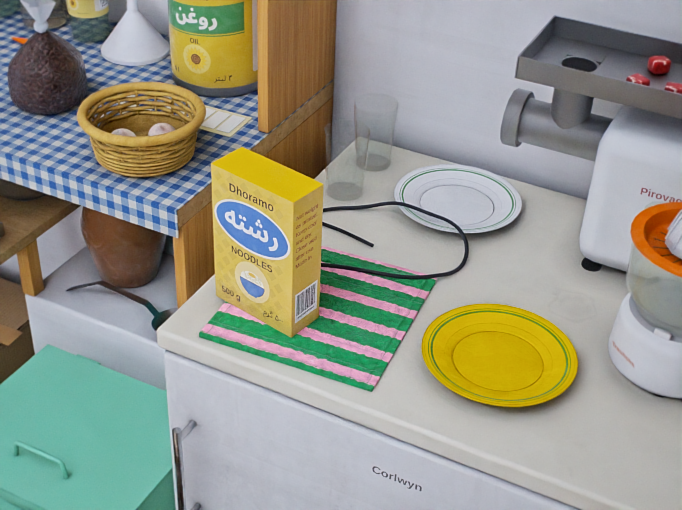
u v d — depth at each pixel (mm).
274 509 1395
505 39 1555
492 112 1628
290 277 1249
